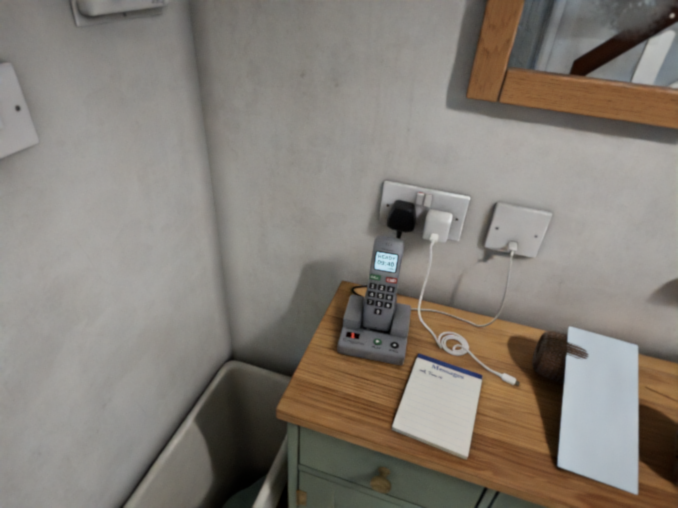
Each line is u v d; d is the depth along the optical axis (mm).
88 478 707
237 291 1014
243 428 1207
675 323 724
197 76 742
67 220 553
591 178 640
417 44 613
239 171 825
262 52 686
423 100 652
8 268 491
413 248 801
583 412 603
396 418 609
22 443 565
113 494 782
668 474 575
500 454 583
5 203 471
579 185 650
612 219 663
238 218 890
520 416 633
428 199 723
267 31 666
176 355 882
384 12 603
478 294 813
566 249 712
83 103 536
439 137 675
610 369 634
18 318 517
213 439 1067
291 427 656
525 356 730
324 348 716
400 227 748
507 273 770
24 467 577
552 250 720
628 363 638
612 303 739
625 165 616
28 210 498
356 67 655
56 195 529
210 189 863
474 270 787
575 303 761
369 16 612
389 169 729
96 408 687
